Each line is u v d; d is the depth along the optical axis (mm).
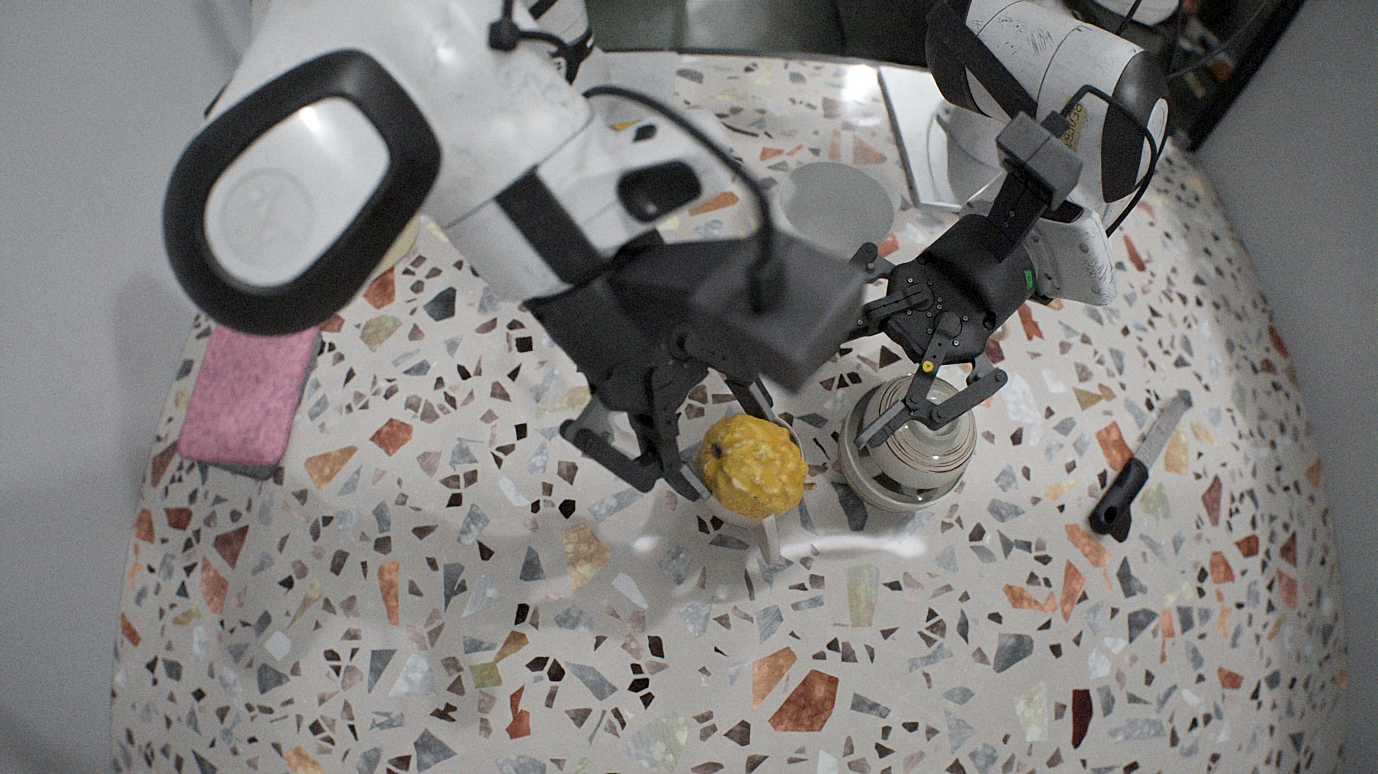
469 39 167
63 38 288
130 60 404
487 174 196
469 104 179
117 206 450
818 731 444
